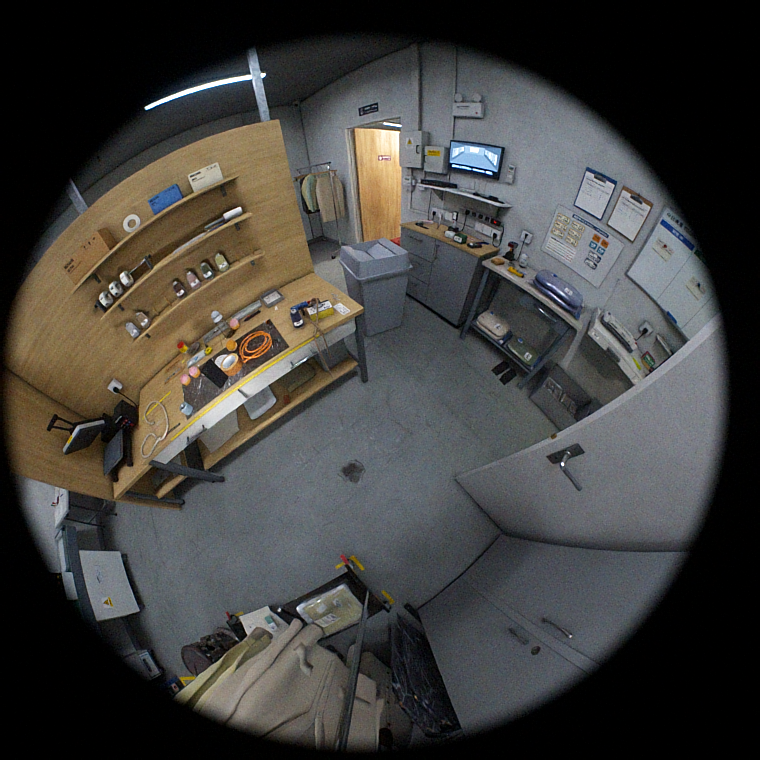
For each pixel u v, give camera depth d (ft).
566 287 3.051
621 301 2.254
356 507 4.268
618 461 0.874
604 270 2.275
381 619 2.842
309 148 6.178
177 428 2.613
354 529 4.016
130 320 2.252
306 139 5.699
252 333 3.458
